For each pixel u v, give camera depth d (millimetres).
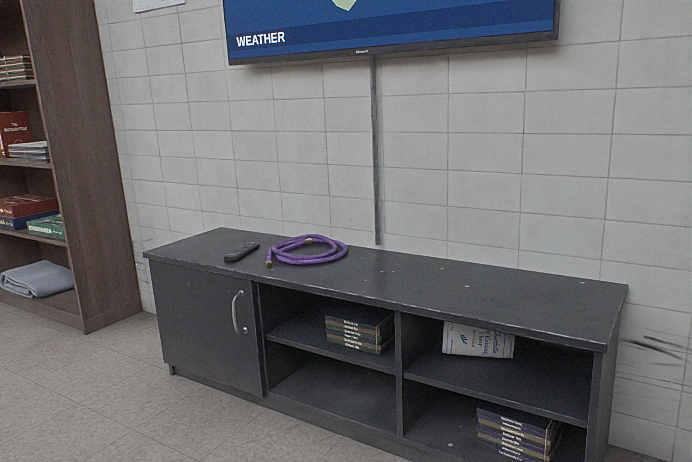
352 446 1574
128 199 2475
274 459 1532
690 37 1198
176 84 2117
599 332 1136
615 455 1488
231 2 1774
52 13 2119
